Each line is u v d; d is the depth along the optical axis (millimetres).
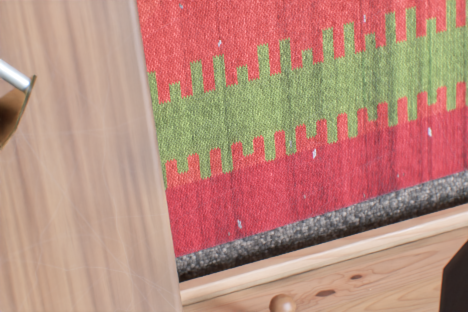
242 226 1219
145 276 355
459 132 1278
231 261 1236
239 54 1155
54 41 320
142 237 350
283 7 1155
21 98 304
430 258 1155
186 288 1127
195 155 1176
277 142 1203
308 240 1261
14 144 326
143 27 1112
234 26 1143
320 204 1243
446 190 1302
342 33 1187
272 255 1252
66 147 332
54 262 343
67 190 337
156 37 1119
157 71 1132
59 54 322
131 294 355
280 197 1225
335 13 1176
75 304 350
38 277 343
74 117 330
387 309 1076
